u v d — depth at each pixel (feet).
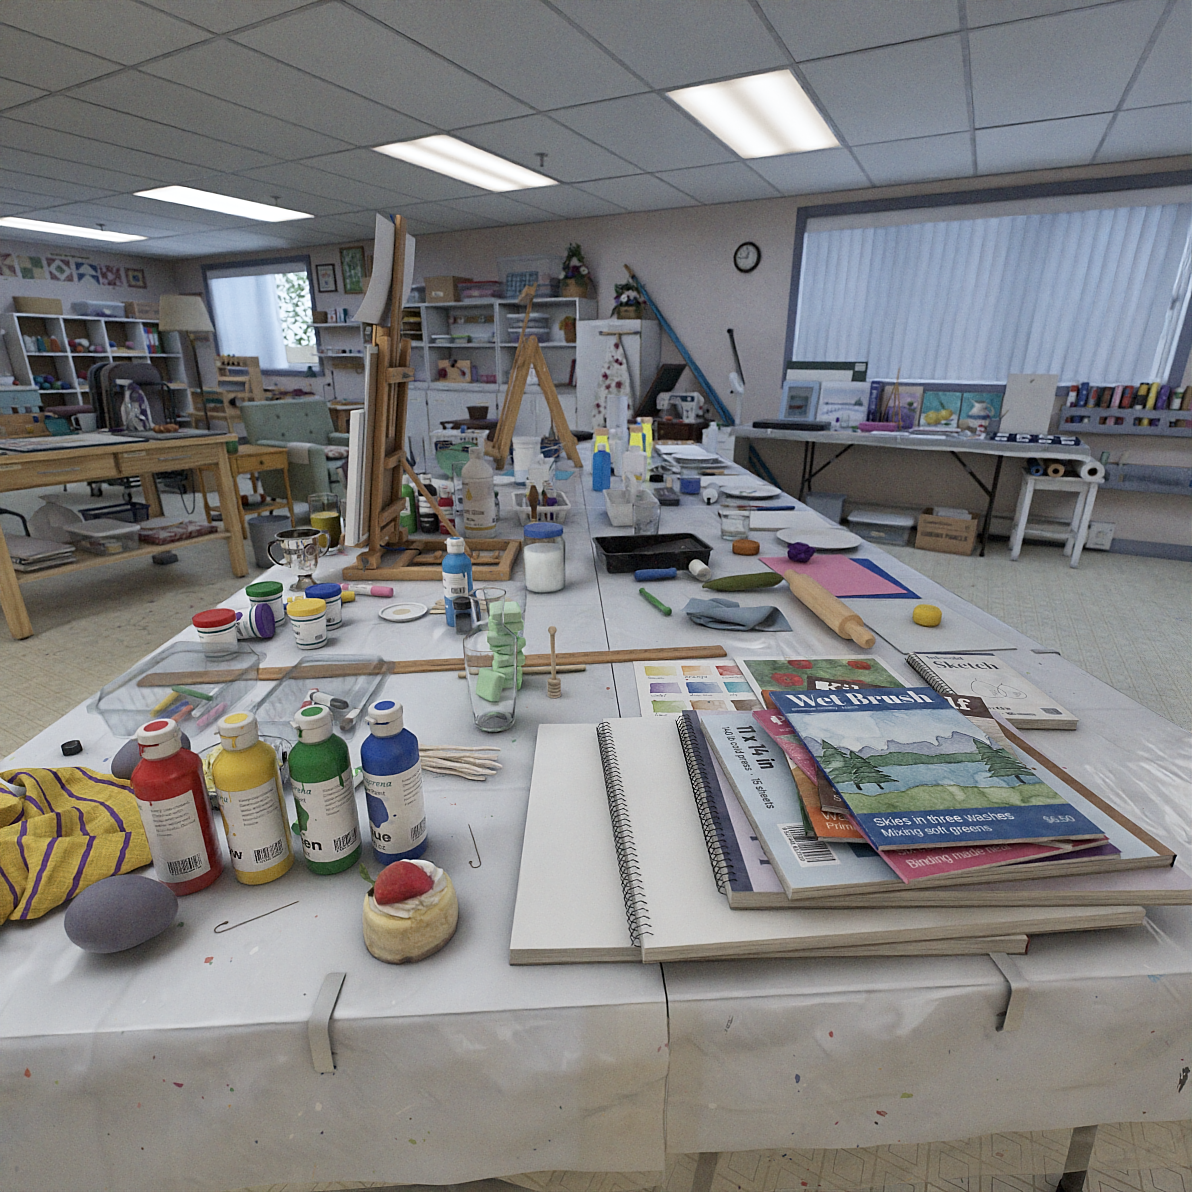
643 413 17.496
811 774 2.158
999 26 7.698
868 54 8.440
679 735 2.623
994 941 1.810
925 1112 1.809
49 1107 1.600
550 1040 1.663
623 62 8.715
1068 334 14.119
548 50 8.408
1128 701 3.212
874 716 2.462
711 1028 1.700
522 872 2.032
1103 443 14.201
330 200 16.520
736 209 16.325
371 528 4.885
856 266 15.631
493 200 16.341
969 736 2.342
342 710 3.068
